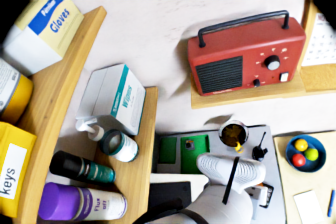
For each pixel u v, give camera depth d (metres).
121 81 0.429
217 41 0.334
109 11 0.348
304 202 0.710
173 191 0.469
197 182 0.460
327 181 0.711
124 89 0.440
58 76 0.241
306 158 0.788
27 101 0.240
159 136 0.960
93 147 0.521
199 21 0.365
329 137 0.783
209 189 0.210
